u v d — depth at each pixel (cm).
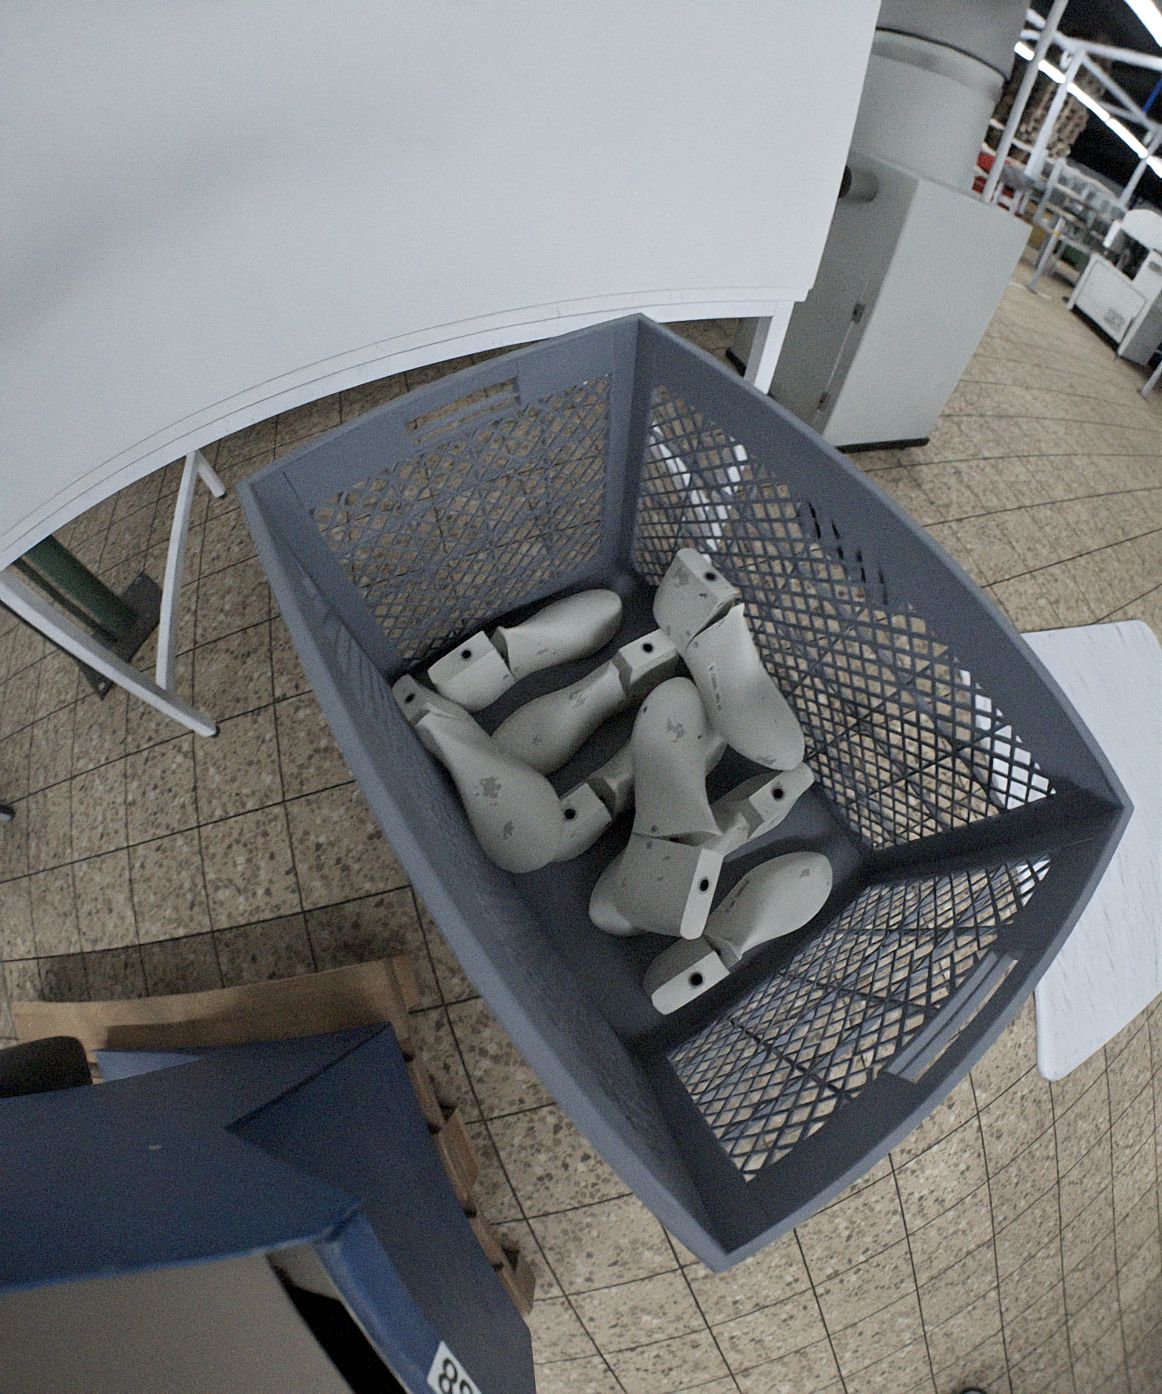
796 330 120.5
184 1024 72.9
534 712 64.4
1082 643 118.3
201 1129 23.4
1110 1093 66.2
